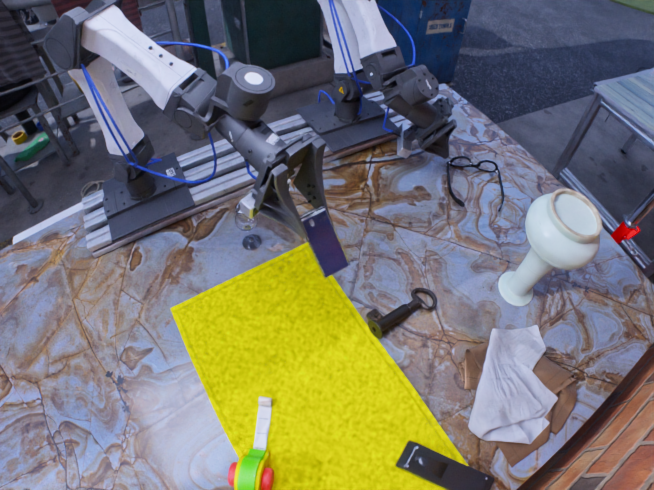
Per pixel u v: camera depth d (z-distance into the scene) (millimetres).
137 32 444
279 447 538
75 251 738
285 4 1958
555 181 901
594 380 594
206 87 493
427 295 703
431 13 1995
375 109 942
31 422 520
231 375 602
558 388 571
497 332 627
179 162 849
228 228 782
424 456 515
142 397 572
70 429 522
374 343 643
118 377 588
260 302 682
